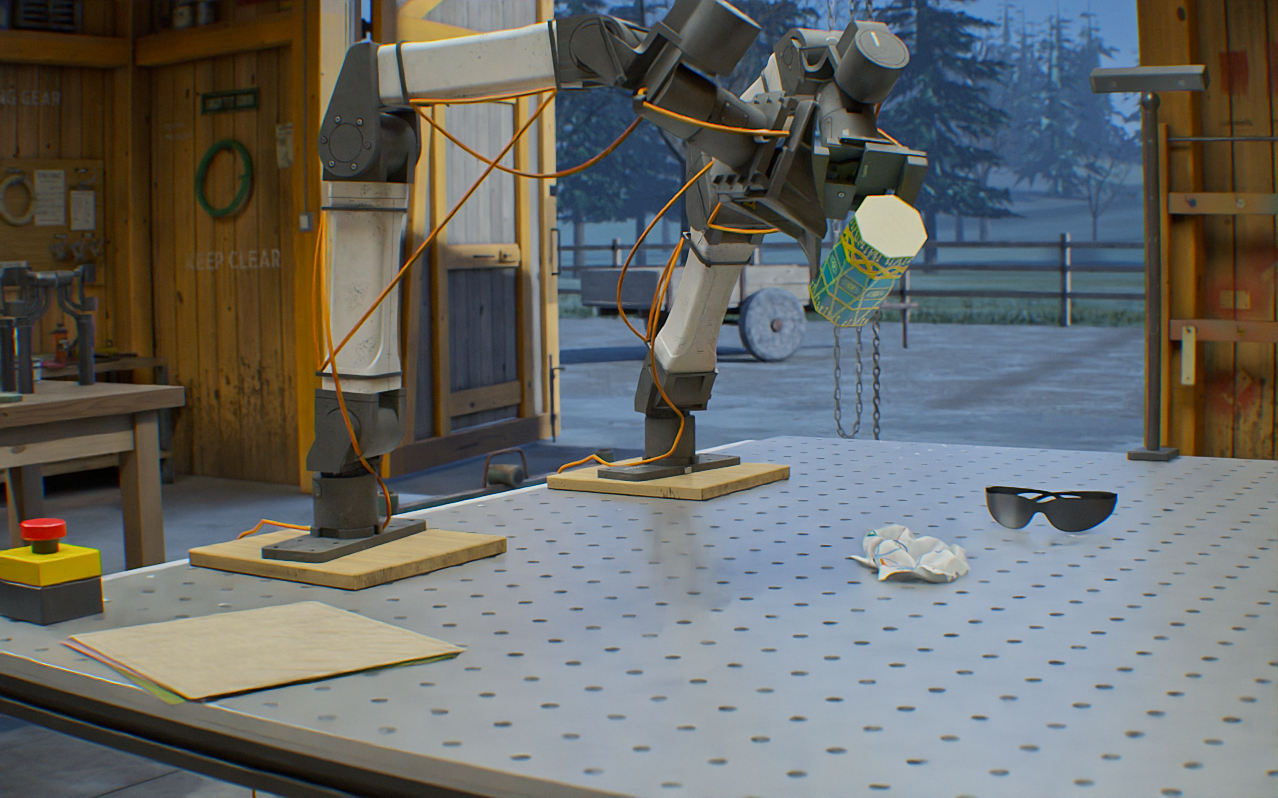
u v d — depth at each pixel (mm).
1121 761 904
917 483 2033
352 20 7487
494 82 1457
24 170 7669
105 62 7920
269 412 7928
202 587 1453
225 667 1147
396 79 1484
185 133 8101
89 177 8027
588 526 1766
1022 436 9339
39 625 1289
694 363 1994
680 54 1383
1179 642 1175
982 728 986
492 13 8762
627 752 963
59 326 7536
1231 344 5434
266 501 7365
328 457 1536
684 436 2044
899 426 9979
